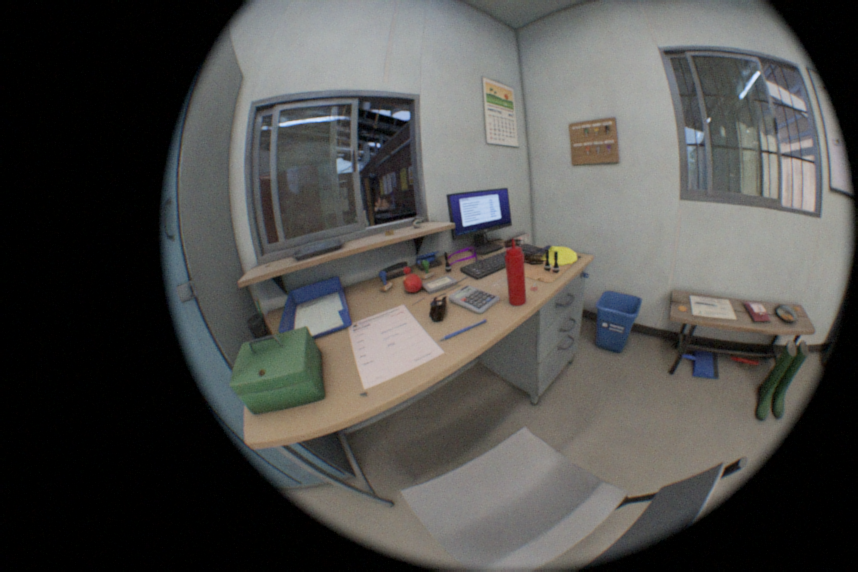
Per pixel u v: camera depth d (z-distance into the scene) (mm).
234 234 317
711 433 300
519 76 1461
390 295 689
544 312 714
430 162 1026
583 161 1319
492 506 173
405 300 657
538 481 245
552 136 1448
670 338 1079
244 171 335
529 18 1172
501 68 1304
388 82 765
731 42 349
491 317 558
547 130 1463
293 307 493
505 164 1448
